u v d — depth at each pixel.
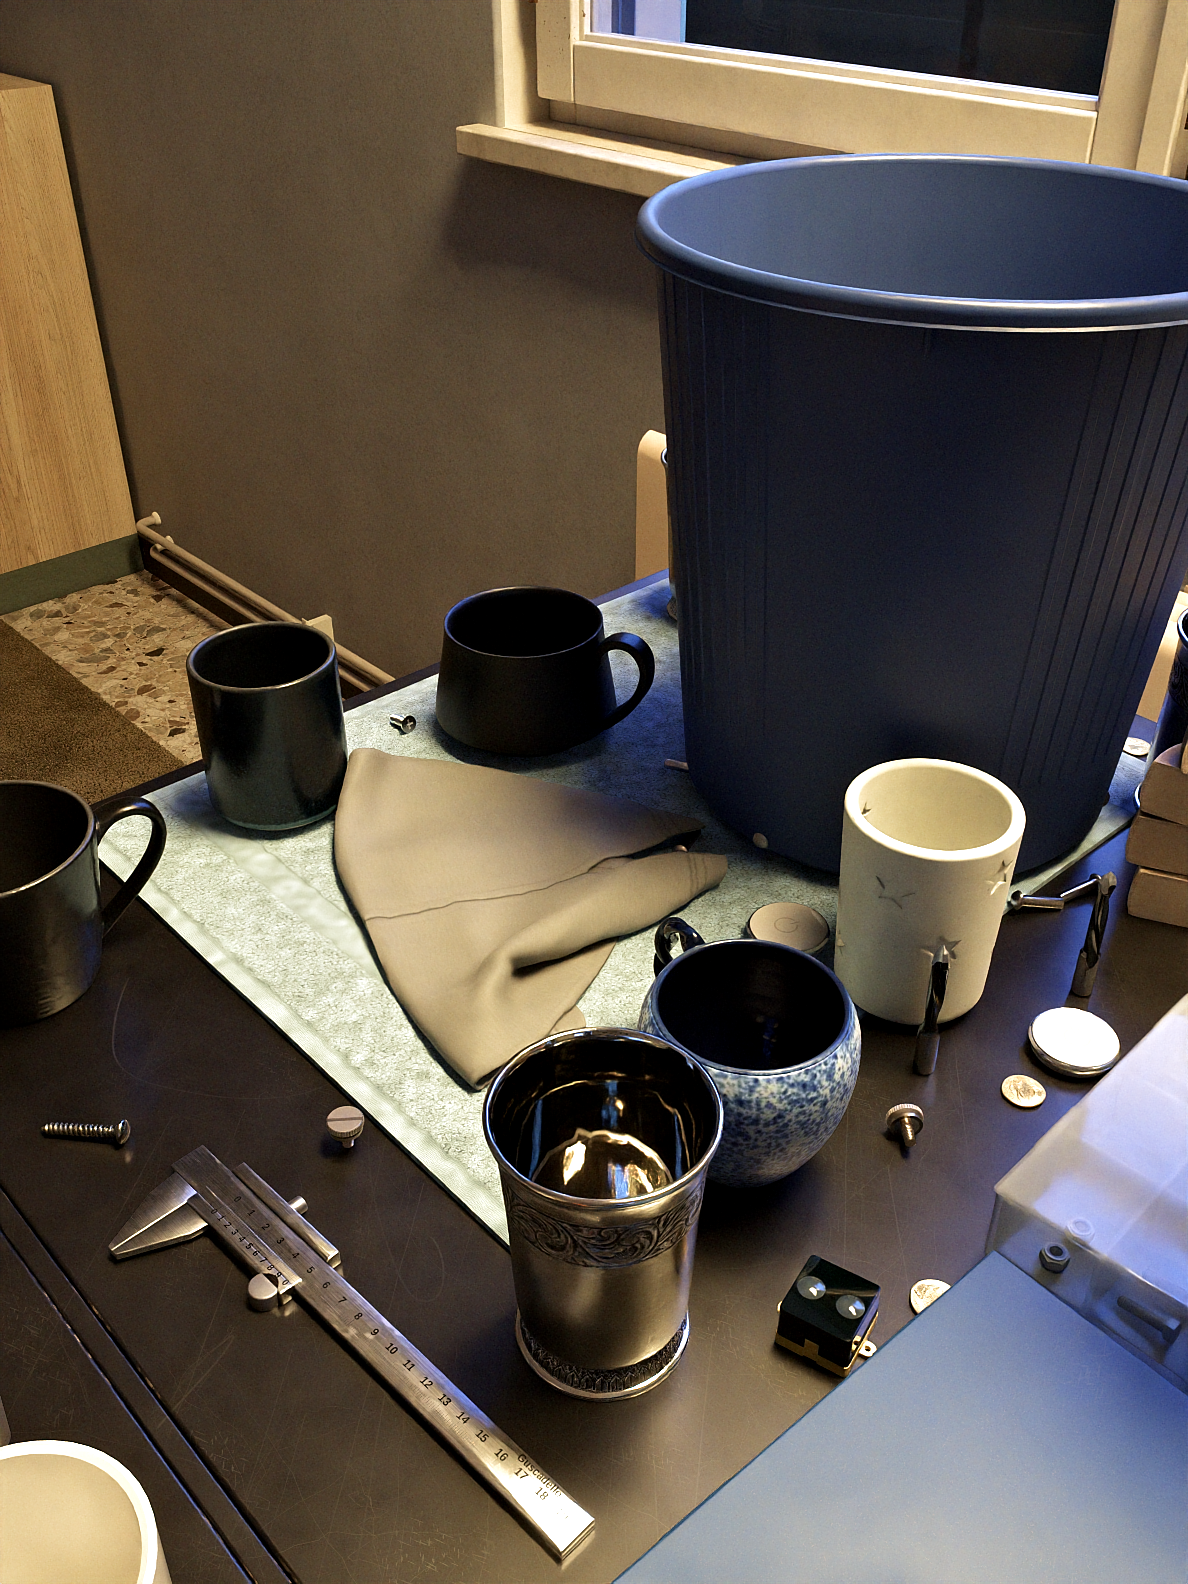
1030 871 0.780
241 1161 0.616
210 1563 0.474
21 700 2.445
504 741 0.851
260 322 2.224
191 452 2.571
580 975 0.703
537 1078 0.514
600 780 0.854
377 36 1.762
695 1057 0.545
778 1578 0.420
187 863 0.786
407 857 0.773
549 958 0.703
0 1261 0.573
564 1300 0.493
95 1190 0.603
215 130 2.111
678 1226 0.480
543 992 0.692
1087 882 0.765
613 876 0.743
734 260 0.791
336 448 2.200
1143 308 0.559
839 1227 0.587
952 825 0.688
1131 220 0.768
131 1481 0.400
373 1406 0.521
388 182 1.856
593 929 0.715
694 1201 0.482
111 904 0.723
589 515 1.812
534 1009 0.679
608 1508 0.489
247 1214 0.586
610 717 0.870
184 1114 0.639
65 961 0.676
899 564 0.639
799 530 0.652
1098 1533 0.431
